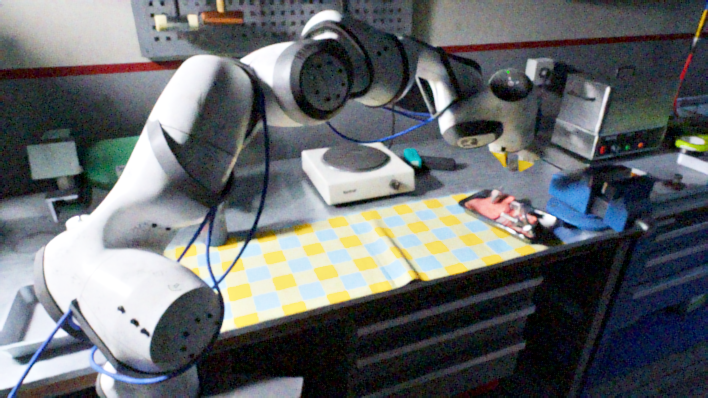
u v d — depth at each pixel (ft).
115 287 1.525
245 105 1.783
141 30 3.678
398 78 2.218
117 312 1.479
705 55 6.531
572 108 5.018
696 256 4.795
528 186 4.247
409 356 3.420
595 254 4.780
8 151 3.754
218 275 2.968
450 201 3.946
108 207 1.642
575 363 4.540
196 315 1.509
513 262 3.239
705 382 5.874
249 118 1.853
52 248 1.741
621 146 4.976
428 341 3.289
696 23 6.172
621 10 5.573
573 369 4.579
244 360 5.357
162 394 1.783
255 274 2.985
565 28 5.370
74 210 3.322
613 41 5.746
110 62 3.751
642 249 4.322
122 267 1.582
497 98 2.530
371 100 2.284
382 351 3.163
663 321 6.075
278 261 3.118
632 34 5.816
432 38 4.769
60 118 3.792
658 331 5.907
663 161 4.906
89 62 3.695
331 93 1.765
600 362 5.428
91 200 3.510
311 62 1.714
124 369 1.564
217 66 1.709
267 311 2.675
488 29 4.978
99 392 1.817
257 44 4.066
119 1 3.590
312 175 4.090
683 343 5.726
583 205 3.571
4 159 3.769
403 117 5.060
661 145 5.469
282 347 4.961
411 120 5.118
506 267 3.242
